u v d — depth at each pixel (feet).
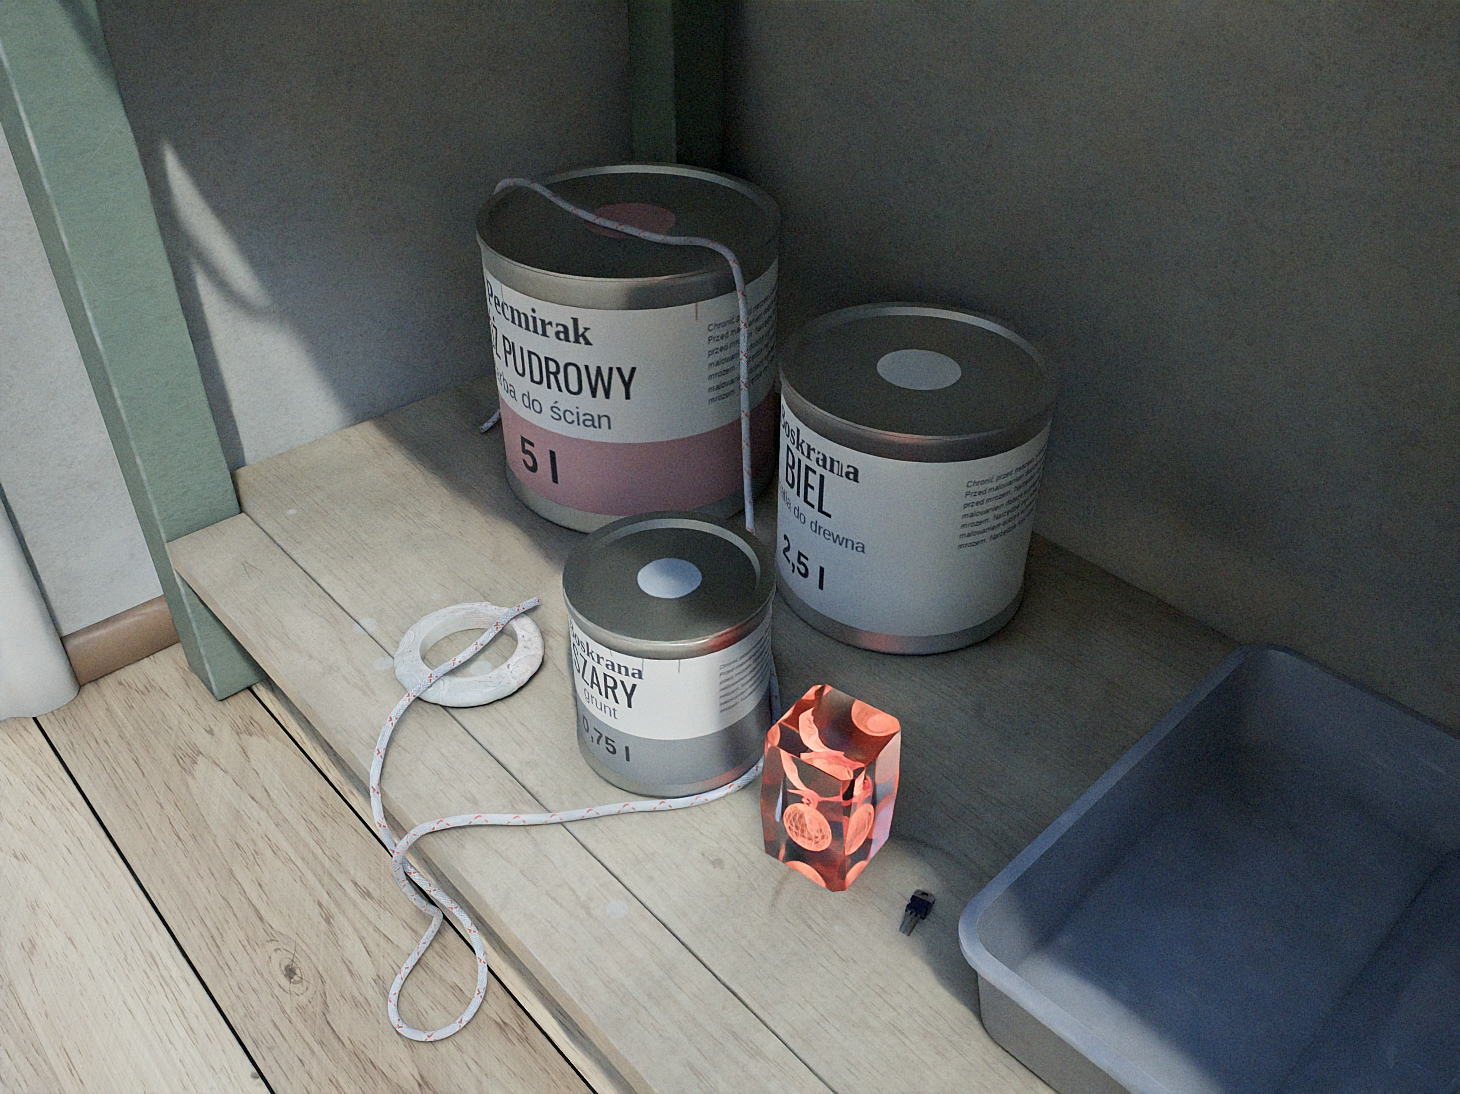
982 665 2.447
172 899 2.577
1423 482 2.392
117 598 3.110
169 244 2.807
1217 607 2.874
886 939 1.934
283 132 2.870
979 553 2.349
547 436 2.678
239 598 2.594
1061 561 2.722
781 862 2.053
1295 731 2.195
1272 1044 1.786
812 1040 1.795
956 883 2.022
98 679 3.110
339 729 2.290
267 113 2.826
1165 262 2.617
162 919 2.540
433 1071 2.276
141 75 2.611
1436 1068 1.657
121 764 2.880
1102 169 2.641
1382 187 2.231
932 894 2.004
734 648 2.007
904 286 3.208
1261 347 2.531
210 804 2.785
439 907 2.568
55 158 2.257
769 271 2.614
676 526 2.210
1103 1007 1.831
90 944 2.486
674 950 1.915
